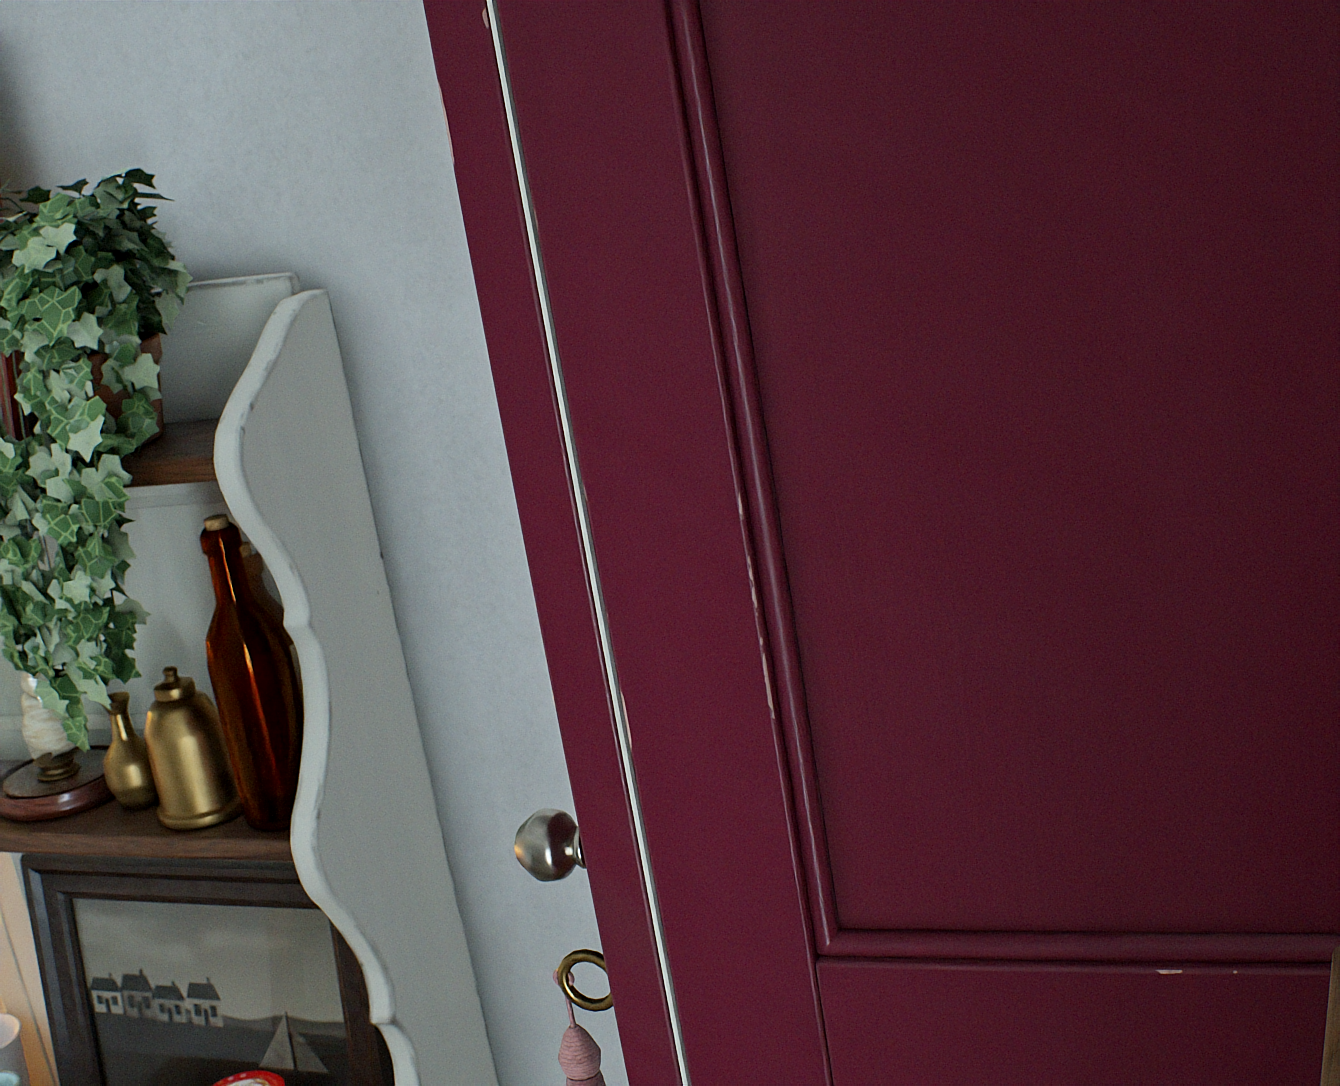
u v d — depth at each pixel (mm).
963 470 556
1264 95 492
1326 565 528
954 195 530
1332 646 534
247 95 1417
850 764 600
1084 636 560
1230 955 568
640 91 541
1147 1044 584
